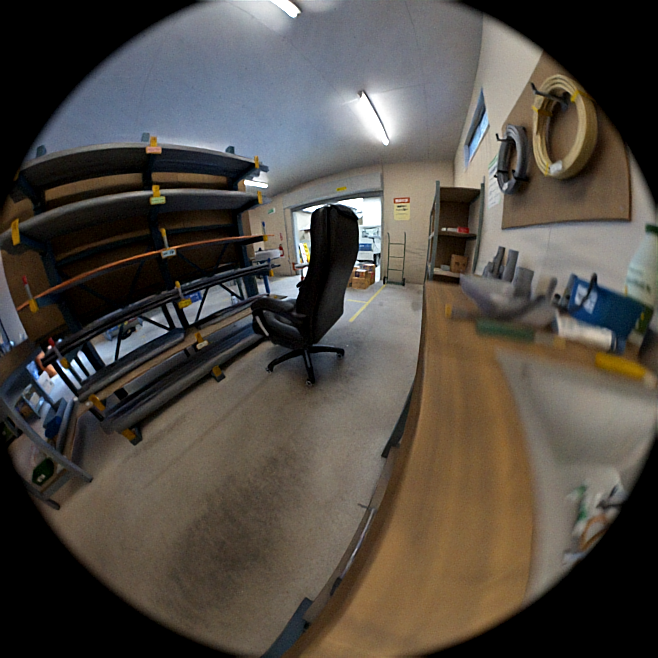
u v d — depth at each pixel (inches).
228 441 28.59
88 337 15.12
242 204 47.78
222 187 47.54
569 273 9.53
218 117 34.95
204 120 33.40
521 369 3.28
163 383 35.11
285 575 8.23
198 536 10.55
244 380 46.47
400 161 93.29
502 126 13.89
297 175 120.84
